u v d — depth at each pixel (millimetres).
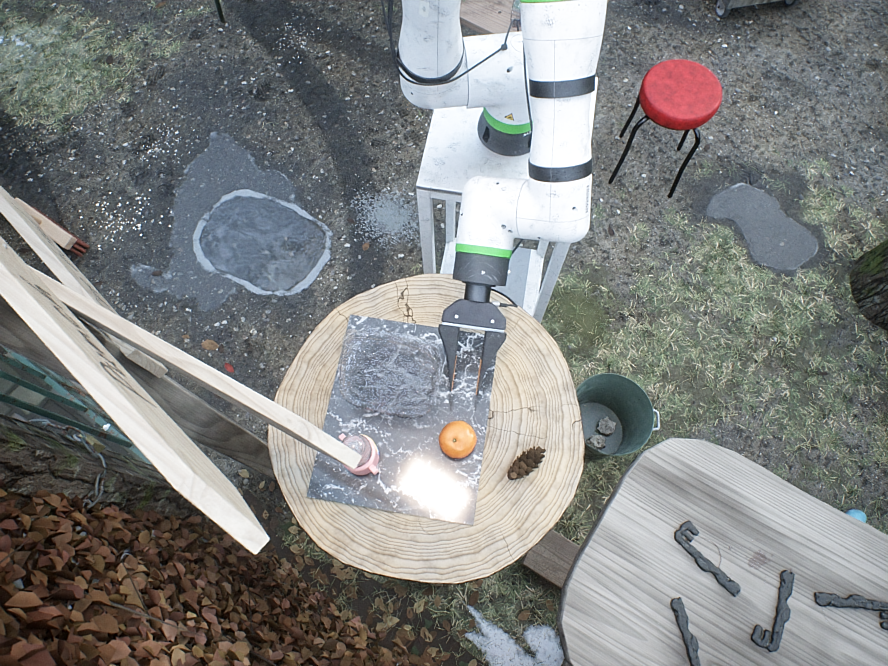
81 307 798
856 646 1058
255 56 2921
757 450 2175
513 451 1155
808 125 2724
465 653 1941
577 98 904
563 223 996
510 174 1353
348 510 1117
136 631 904
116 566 1086
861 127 2716
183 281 2463
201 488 542
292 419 737
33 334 800
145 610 1017
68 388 2085
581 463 1145
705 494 1159
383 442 1161
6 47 2963
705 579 1102
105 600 877
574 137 933
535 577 2024
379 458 1150
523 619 1973
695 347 2327
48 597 798
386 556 1086
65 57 2933
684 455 1188
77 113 2801
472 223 1054
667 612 1082
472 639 1951
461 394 1196
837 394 2250
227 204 2601
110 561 1077
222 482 611
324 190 2622
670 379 2280
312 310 2406
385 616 1982
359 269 2474
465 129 1403
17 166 2691
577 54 862
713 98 2193
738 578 1102
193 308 2416
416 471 1140
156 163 2688
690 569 1109
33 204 2613
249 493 2139
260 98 2822
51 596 800
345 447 767
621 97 2798
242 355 2338
